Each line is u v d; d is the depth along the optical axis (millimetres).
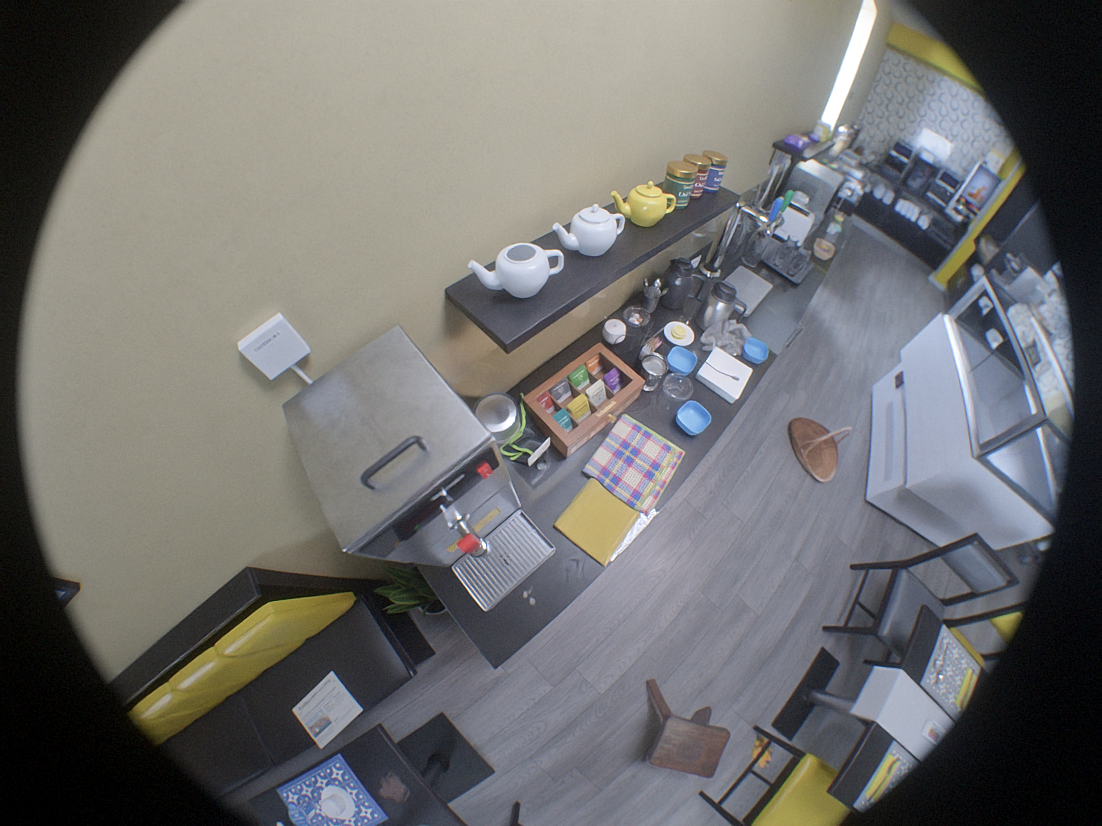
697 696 1176
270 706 801
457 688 1241
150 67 123
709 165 757
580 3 369
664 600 1454
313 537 822
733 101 846
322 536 852
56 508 214
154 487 371
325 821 436
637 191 695
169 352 313
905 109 2308
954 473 967
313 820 429
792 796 578
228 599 601
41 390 167
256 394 465
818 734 943
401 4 248
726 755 982
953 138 1997
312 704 837
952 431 1036
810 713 1021
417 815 499
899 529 1482
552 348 1130
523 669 1299
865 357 2257
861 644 1164
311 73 249
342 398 480
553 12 362
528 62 412
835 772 595
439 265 593
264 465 557
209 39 148
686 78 646
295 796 466
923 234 2821
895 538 1456
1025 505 689
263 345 411
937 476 1052
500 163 527
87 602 286
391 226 472
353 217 418
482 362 898
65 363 189
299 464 631
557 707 1195
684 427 968
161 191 209
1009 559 1131
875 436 1759
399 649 1049
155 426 337
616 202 708
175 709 472
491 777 994
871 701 602
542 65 429
